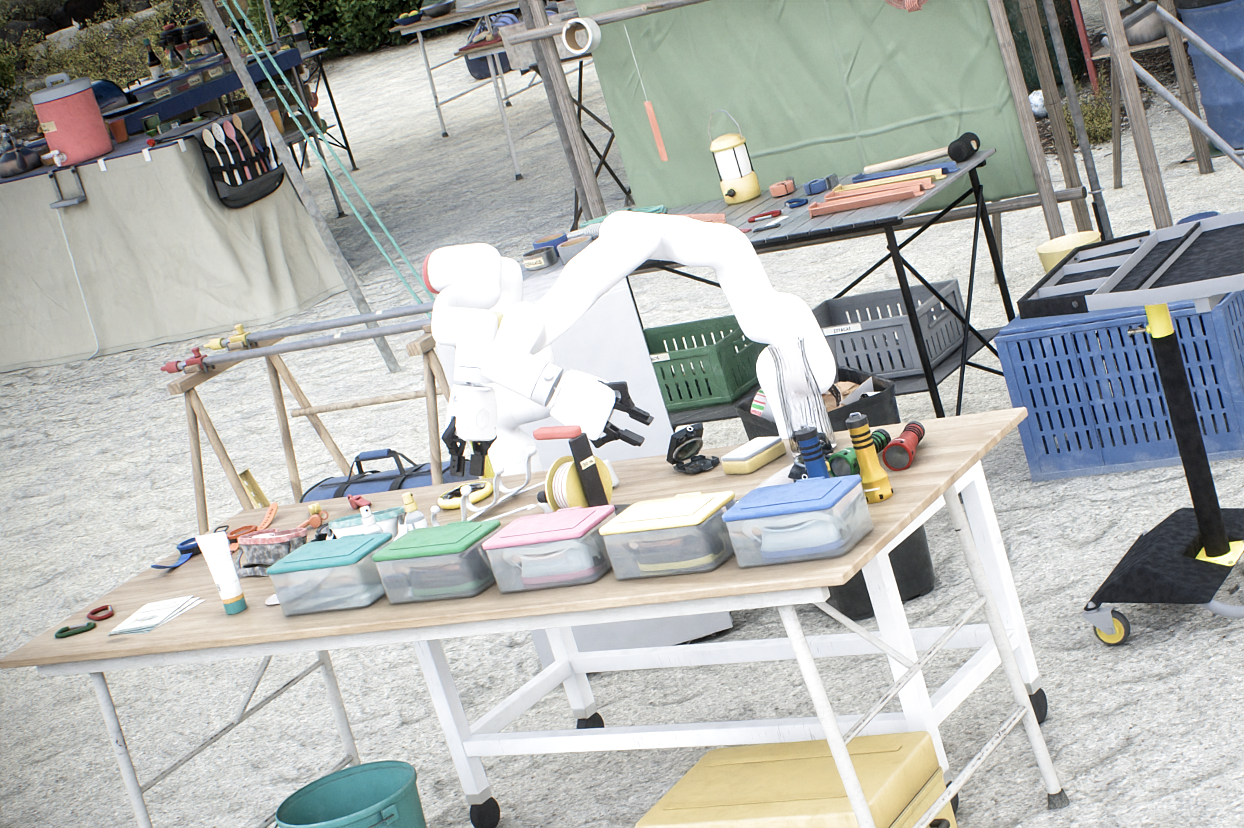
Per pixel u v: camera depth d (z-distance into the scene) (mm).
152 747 6923
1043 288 5642
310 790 5452
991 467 7205
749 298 5087
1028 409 6909
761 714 5941
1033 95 11861
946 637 4801
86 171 12560
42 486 10386
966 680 5215
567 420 4952
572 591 4551
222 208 12472
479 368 5255
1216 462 6714
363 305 10422
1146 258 5723
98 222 12610
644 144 7905
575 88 17695
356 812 5488
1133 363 6733
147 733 7047
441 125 17127
